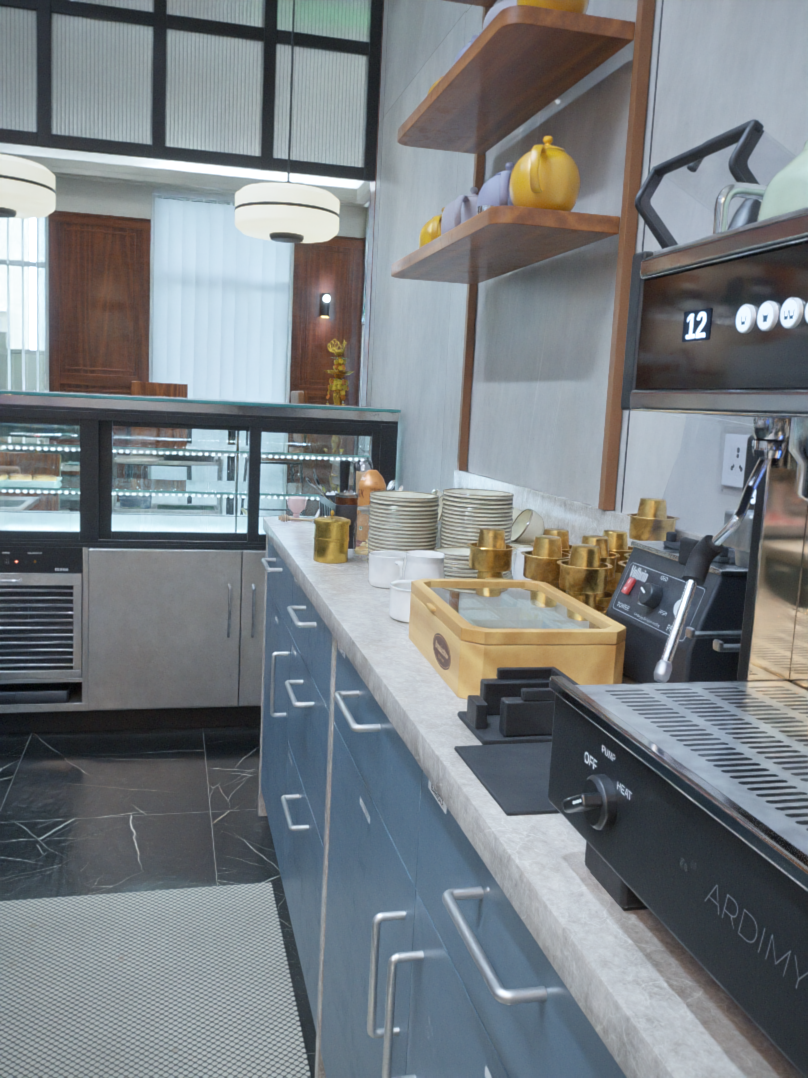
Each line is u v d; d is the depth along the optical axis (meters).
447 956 1.022
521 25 1.852
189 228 8.035
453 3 3.253
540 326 2.439
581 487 2.181
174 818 3.027
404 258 2.610
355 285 8.348
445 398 3.274
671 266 0.660
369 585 1.938
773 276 0.556
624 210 1.928
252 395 8.355
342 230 8.266
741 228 0.598
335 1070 1.668
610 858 0.672
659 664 0.689
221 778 3.360
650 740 0.629
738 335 0.589
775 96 1.497
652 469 1.861
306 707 1.986
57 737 3.675
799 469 0.572
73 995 2.112
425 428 3.525
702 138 1.703
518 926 0.820
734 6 1.611
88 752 3.539
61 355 7.888
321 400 8.435
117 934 2.357
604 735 0.685
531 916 0.751
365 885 1.444
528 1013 0.794
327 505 2.479
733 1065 0.552
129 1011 2.067
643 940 0.678
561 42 1.927
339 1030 1.636
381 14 4.360
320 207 3.787
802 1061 0.468
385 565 1.900
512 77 2.145
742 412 0.577
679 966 0.649
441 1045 1.039
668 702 0.719
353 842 1.540
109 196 7.798
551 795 0.777
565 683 0.749
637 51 1.884
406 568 1.758
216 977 2.203
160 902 2.514
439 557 1.730
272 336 8.327
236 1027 2.032
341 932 1.632
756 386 0.570
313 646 1.995
